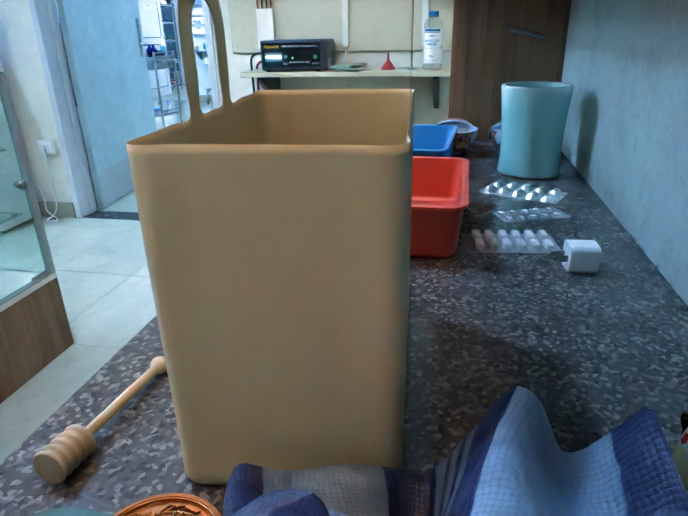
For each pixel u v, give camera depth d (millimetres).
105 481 281
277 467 266
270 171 207
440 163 703
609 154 692
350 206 208
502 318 431
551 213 669
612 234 598
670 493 159
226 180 210
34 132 3250
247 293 229
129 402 342
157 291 234
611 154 683
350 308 226
